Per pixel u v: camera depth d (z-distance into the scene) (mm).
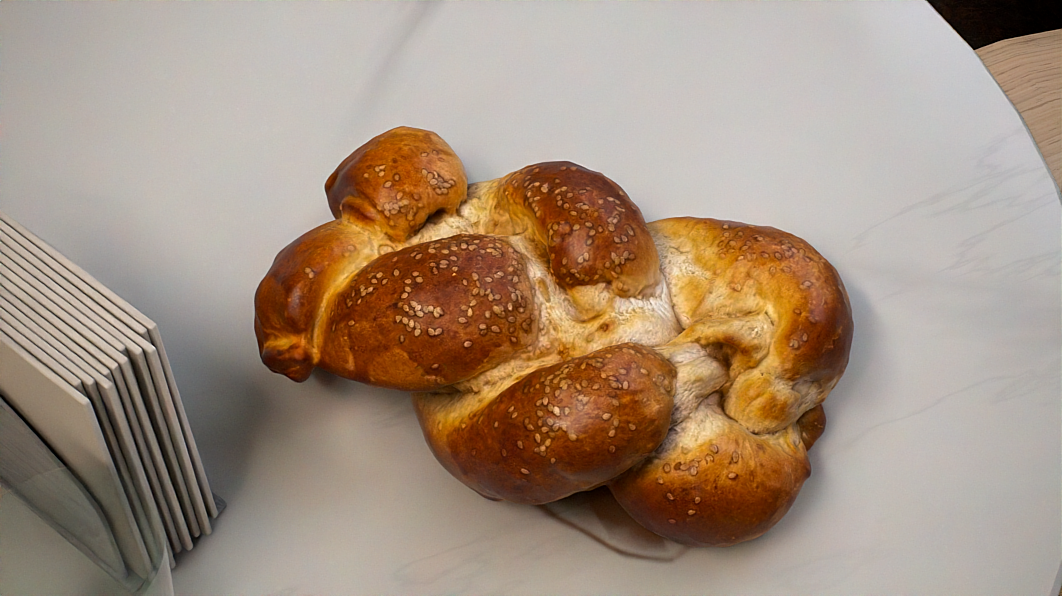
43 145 867
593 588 733
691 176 844
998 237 820
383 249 768
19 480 749
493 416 718
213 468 768
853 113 862
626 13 901
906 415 772
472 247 736
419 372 728
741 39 889
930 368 784
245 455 771
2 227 685
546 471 709
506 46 891
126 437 669
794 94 869
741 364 734
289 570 741
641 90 873
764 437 731
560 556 741
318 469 767
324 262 755
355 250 763
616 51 887
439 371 727
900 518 745
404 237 769
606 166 849
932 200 832
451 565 740
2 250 679
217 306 813
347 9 908
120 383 656
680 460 715
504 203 767
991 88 867
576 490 716
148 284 821
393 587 736
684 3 903
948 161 844
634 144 856
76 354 654
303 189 847
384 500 758
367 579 738
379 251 768
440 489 760
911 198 833
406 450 770
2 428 714
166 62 893
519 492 719
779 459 724
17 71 893
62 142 868
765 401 730
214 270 824
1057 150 1184
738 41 888
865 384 780
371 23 903
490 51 890
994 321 796
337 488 761
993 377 780
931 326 795
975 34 1865
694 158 850
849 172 843
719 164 848
